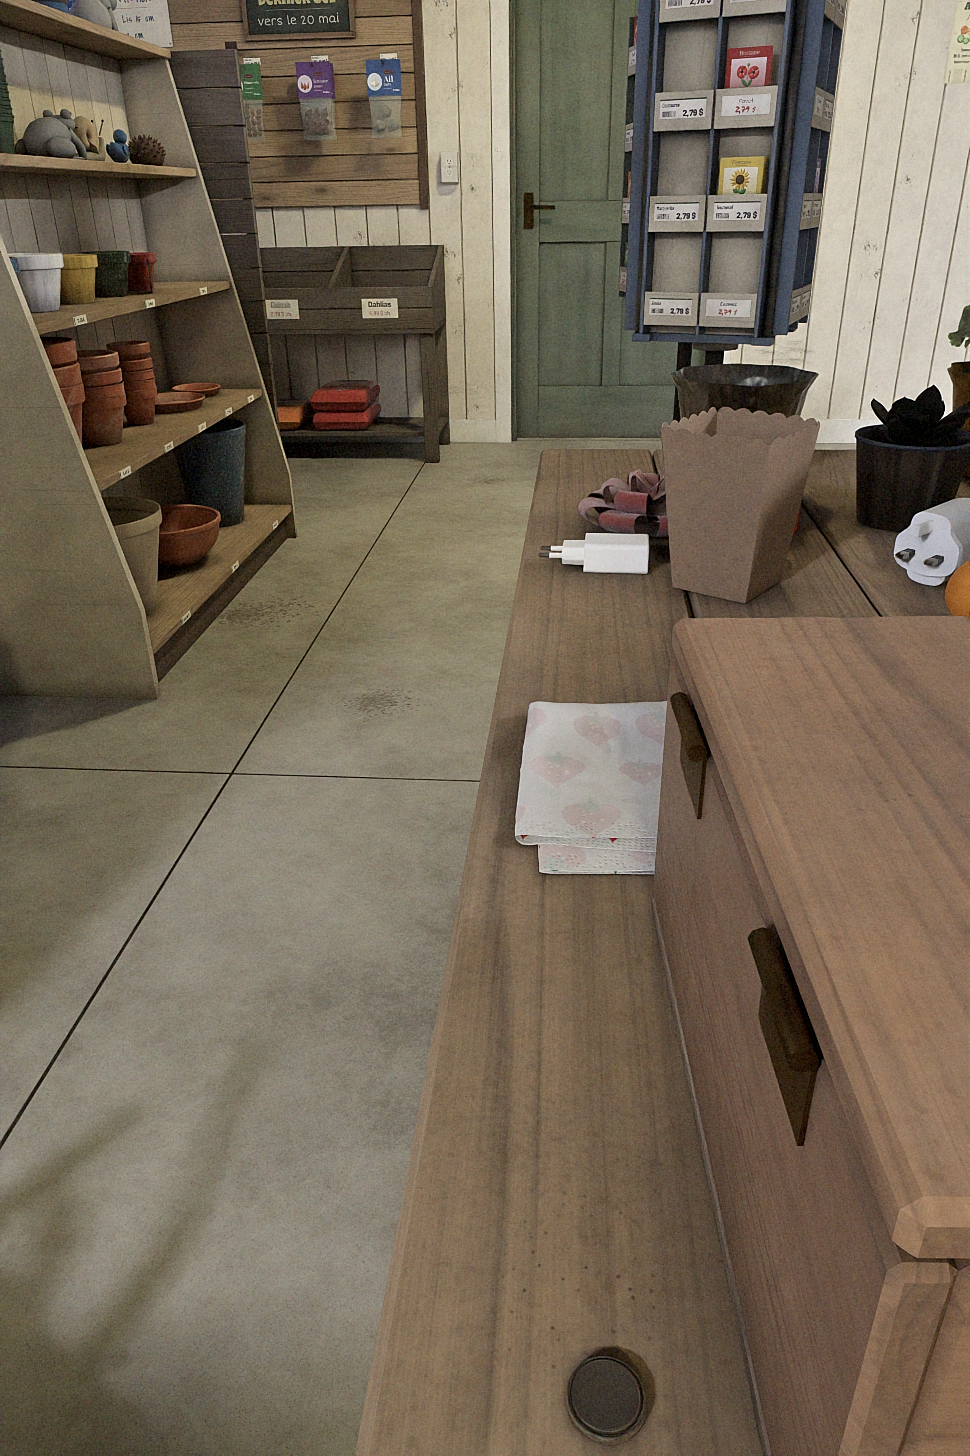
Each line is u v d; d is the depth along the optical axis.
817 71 1.849
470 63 4.121
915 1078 0.169
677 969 0.353
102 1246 1.119
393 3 4.033
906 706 0.292
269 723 2.243
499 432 4.794
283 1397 0.973
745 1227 0.252
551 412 4.793
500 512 3.736
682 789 0.340
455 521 3.641
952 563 0.733
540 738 0.536
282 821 1.885
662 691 0.604
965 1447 0.175
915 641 0.334
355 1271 1.087
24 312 1.981
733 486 0.689
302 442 4.903
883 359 4.503
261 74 4.187
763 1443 0.235
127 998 1.469
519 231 4.444
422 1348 0.260
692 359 4.627
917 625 0.347
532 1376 0.253
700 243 2.051
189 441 3.037
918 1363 0.164
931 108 4.054
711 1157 0.294
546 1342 0.261
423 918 1.622
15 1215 1.155
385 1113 1.275
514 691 0.607
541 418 4.810
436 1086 0.337
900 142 4.127
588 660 0.646
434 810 1.910
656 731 0.548
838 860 0.225
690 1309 0.268
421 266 4.472
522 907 0.421
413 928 1.600
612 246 4.440
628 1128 0.320
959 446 0.832
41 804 1.954
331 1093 1.306
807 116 1.881
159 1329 1.035
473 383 4.707
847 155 4.155
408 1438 0.241
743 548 0.708
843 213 4.253
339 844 1.814
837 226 4.277
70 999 1.470
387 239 4.454
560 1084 0.337
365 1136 1.244
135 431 2.667
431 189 4.347
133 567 2.403
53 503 2.160
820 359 4.526
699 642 0.337
